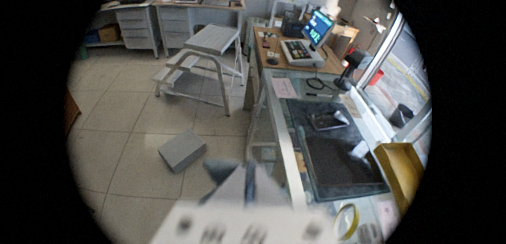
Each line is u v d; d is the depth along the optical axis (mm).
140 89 1905
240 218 60
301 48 938
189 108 1801
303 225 57
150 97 1837
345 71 731
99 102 1682
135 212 1060
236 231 54
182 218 56
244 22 2640
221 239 50
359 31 2269
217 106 1726
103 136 1416
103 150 1325
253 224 58
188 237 50
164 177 1269
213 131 1636
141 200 1123
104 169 1217
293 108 638
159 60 2371
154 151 1405
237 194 102
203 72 2290
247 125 1745
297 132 558
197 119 1712
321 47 1120
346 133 585
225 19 2584
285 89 720
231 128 1690
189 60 1586
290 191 423
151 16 2090
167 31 2144
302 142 532
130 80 1994
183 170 1332
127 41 2131
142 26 2008
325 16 787
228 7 1948
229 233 53
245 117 1819
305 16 2232
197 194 1221
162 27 2093
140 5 1805
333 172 462
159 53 2507
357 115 668
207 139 1564
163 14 1970
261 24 2361
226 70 2395
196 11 2453
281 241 50
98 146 1340
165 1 1863
